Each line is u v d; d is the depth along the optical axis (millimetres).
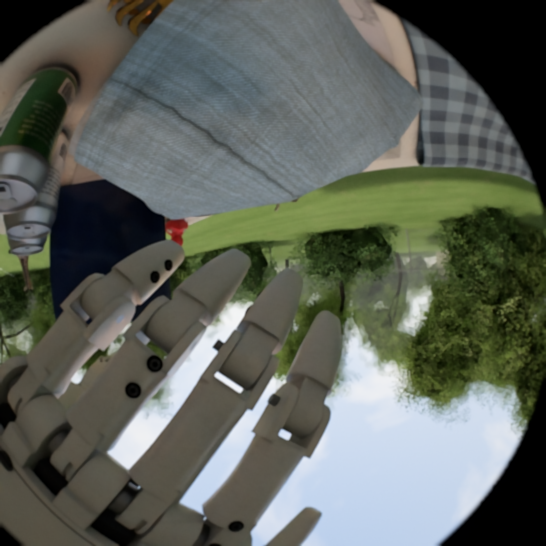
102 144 78
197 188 130
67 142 129
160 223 298
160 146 89
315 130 90
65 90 55
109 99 56
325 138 96
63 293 245
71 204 239
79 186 241
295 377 51
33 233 137
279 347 53
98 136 73
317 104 75
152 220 293
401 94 58
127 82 51
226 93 67
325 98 71
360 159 113
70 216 241
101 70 66
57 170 126
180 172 109
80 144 73
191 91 64
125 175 103
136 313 291
